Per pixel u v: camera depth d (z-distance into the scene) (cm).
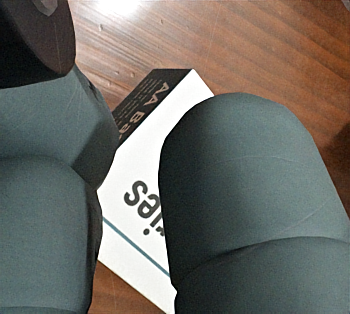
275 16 17.3
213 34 16.1
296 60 18.2
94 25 14.0
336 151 20.5
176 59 15.6
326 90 19.4
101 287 16.0
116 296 16.4
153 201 12.9
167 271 13.6
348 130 20.6
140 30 14.8
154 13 14.9
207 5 15.8
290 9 17.5
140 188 12.6
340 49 19.3
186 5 15.4
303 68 18.5
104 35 14.2
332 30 18.8
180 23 15.4
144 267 13.2
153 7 14.8
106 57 14.4
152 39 15.0
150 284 13.4
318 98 19.2
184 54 15.7
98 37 14.1
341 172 20.9
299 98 18.7
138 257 13.0
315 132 19.6
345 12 19.0
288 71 18.1
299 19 17.9
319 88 19.2
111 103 14.8
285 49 17.8
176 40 15.5
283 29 17.6
